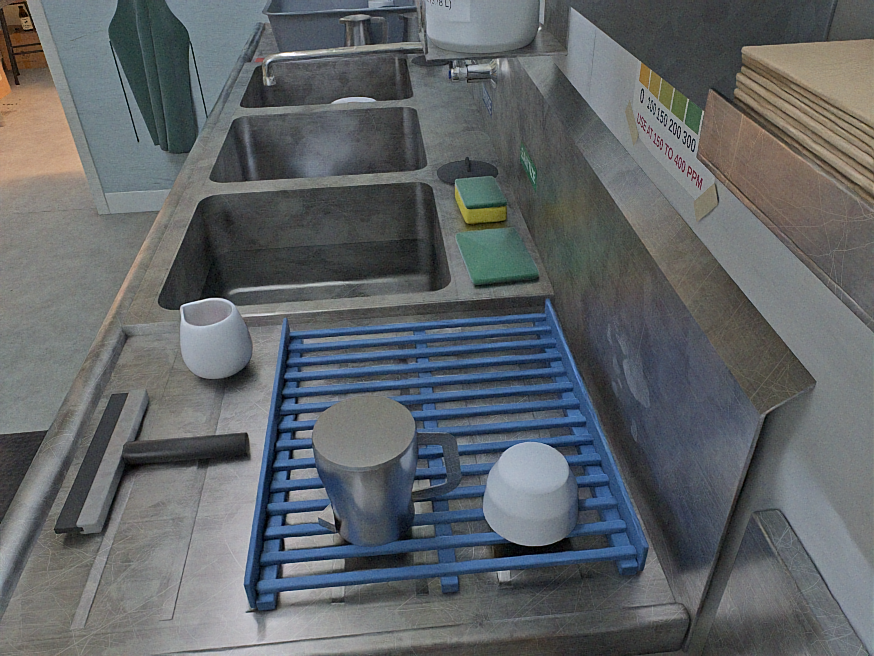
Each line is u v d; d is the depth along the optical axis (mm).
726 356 493
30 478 730
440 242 1191
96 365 884
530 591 629
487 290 1000
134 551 676
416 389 857
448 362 863
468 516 672
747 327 496
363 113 1658
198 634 605
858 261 237
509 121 1240
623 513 667
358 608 620
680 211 620
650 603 617
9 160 3860
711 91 332
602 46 799
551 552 662
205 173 1366
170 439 766
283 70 1998
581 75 889
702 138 345
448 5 907
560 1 948
